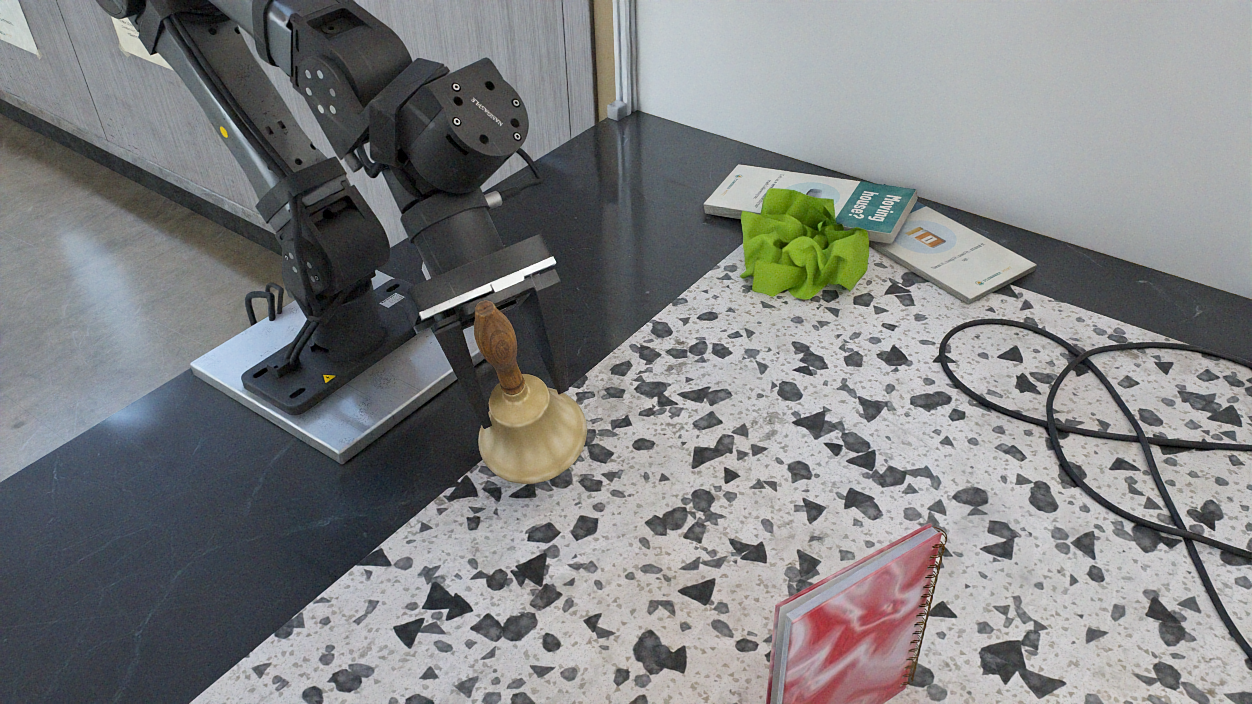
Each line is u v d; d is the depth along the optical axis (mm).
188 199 2706
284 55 731
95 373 2209
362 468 857
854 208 1116
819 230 1056
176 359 2241
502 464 773
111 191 2817
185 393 936
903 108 1135
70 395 2155
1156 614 728
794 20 1159
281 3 718
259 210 867
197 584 766
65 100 2789
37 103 2914
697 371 945
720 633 723
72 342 2295
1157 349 957
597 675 698
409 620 736
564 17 1502
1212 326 984
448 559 779
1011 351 958
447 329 705
